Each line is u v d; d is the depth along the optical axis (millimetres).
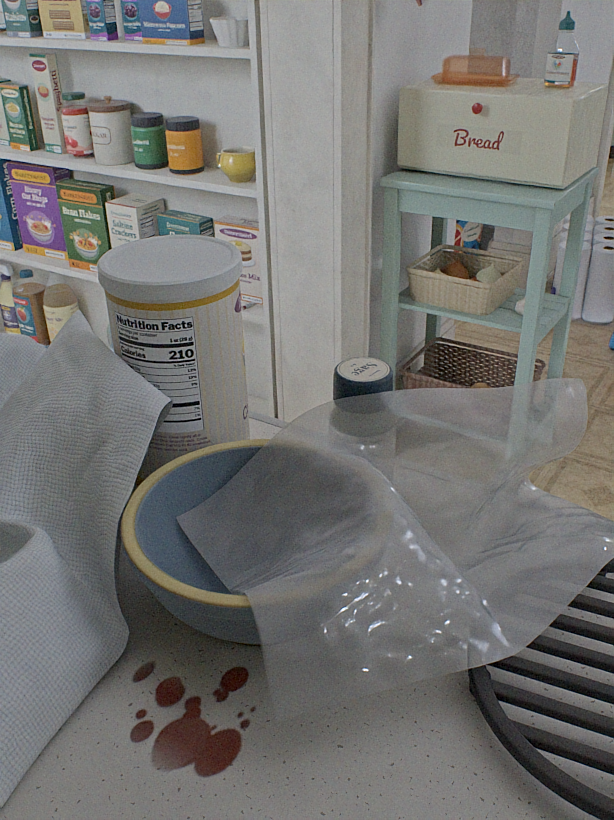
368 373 513
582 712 388
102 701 423
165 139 2115
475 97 1739
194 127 2018
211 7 1927
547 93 1706
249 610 386
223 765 387
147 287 476
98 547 463
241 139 2046
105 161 2171
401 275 2203
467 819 361
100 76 2211
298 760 389
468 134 1783
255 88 1794
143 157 2104
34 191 2434
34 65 2215
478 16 3081
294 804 369
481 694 399
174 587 397
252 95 1806
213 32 1954
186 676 436
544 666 413
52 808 371
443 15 2016
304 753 393
